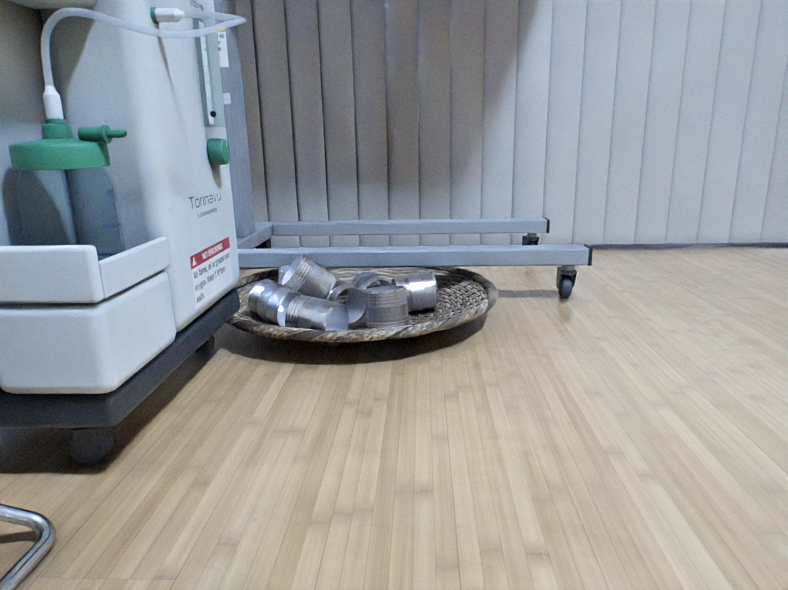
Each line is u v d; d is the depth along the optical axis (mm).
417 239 1428
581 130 1348
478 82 1323
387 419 600
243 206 1142
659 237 1402
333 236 1438
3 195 481
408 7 1287
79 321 448
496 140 1357
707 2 1260
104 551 415
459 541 418
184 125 607
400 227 1319
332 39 1312
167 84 567
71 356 456
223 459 531
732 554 400
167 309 563
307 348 806
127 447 555
